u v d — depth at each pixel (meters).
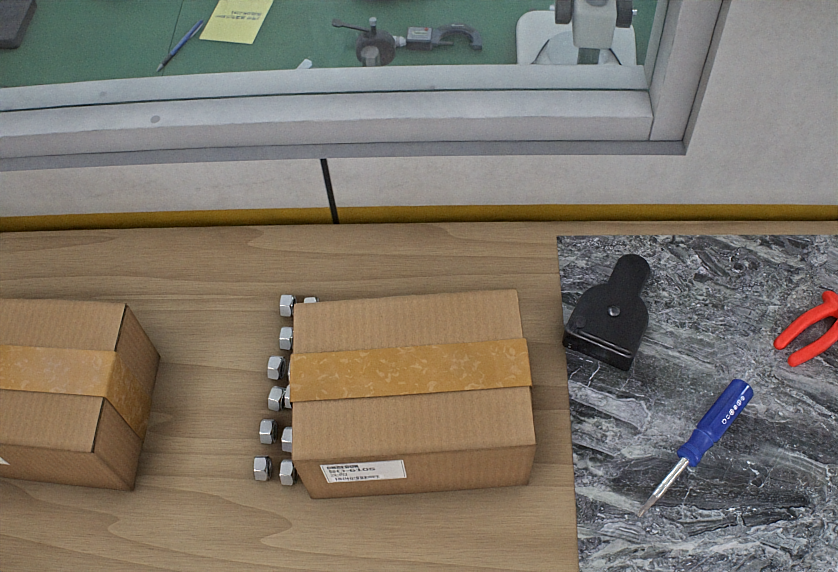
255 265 1.022
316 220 1.061
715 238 1.014
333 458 0.775
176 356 0.964
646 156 0.947
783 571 0.808
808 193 0.994
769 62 0.816
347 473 0.802
